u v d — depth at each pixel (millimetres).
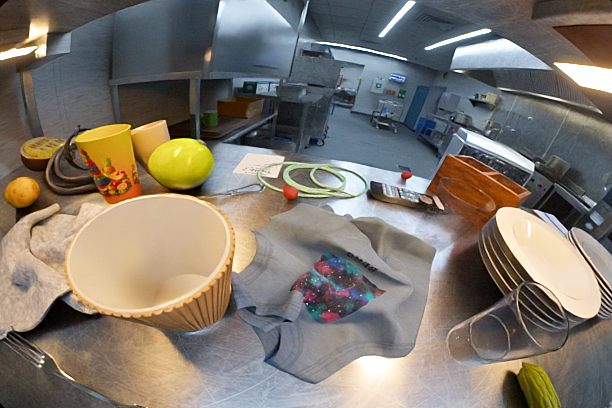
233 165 403
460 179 371
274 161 442
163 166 247
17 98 190
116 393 67
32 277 98
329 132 3897
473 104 3534
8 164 244
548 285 131
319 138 2928
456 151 1597
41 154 240
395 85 5981
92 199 249
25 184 167
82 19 107
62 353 72
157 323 82
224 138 984
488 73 2475
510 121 2547
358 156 2976
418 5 1372
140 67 470
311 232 229
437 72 5282
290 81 2970
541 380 72
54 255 136
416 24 2040
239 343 143
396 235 248
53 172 284
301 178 396
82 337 97
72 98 389
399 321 171
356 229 233
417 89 5802
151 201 131
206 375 110
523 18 70
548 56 111
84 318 113
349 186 399
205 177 295
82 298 59
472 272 248
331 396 110
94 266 94
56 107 345
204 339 139
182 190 309
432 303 201
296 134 2374
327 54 3176
